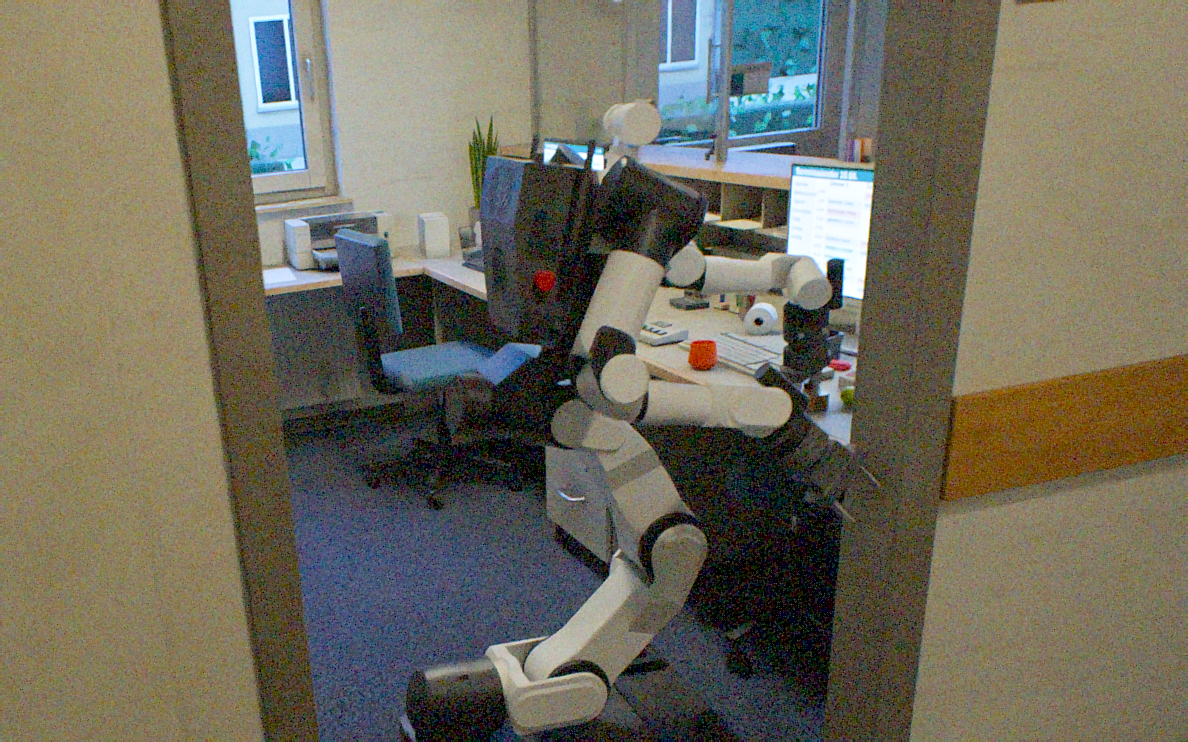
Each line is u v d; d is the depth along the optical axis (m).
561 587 3.366
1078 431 1.910
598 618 2.263
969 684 2.091
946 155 1.661
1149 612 2.152
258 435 1.532
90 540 1.470
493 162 1.971
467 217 4.895
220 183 1.401
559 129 4.864
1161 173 1.791
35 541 1.451
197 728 1.685
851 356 2.684
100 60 1.326
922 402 1.813
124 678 1.555
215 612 1.624
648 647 2.560
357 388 4.931
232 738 1.708
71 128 1.287
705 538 2.168
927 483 1.876
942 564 1.966
